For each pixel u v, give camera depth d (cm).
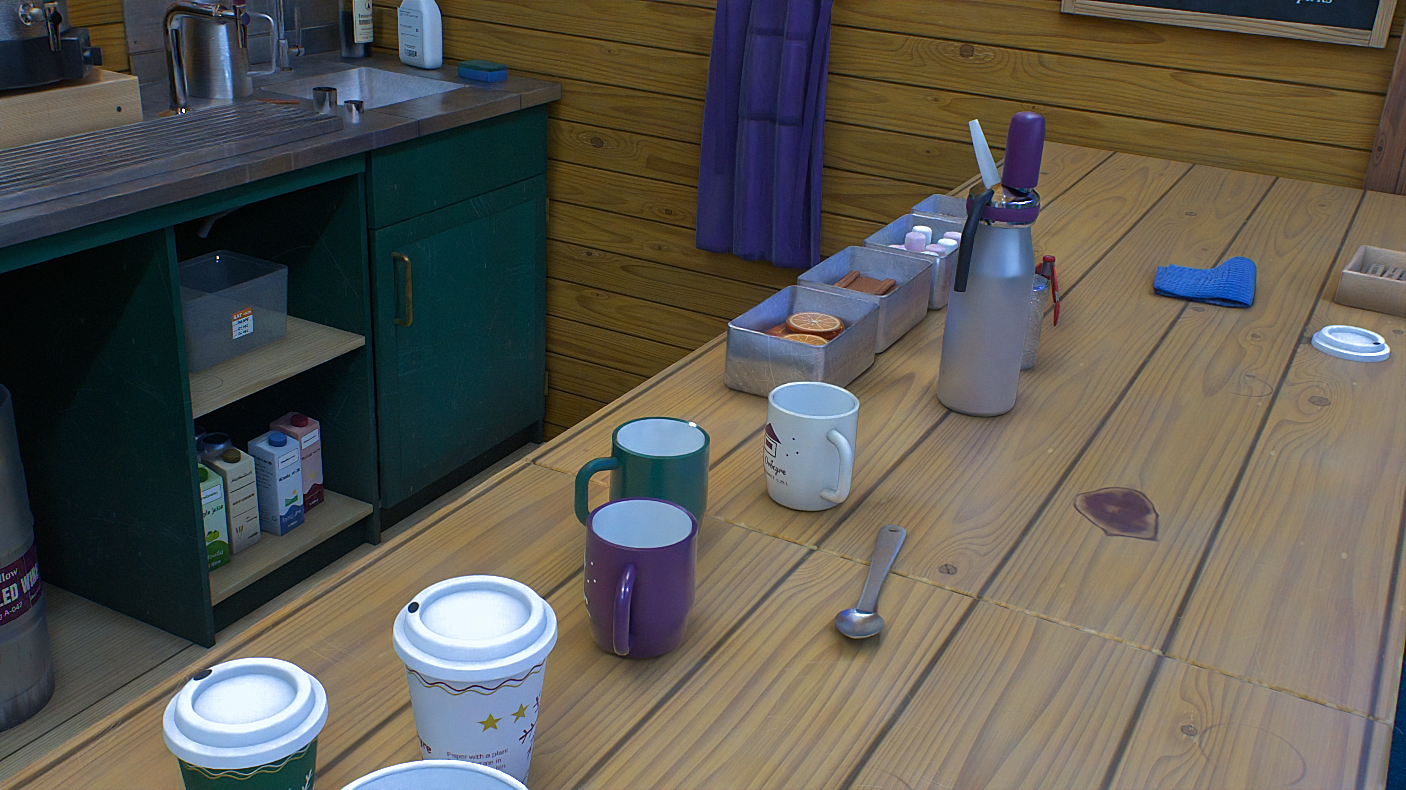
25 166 214.4
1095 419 141.7
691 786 86.0
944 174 276.4
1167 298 178.8
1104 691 97.8
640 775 86.7
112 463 255.2
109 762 85.3
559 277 330.0
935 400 144.0
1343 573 115.2
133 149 227.8
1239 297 176.1
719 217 297.1
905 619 104.9
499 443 336.1
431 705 79.1
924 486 125.6
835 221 291.0
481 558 109.7
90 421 254.1
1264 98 244.3
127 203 214.8
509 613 81.4
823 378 138.8
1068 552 115.9
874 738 91.4
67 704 242.7
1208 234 207.4
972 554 114.6
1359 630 107.2
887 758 89.6
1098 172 239.8
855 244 290.5
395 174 272.2
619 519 100.7
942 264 166.9
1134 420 142.0
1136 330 167.0
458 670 76.7
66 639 260.4
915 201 281.1
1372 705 98.2
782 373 139.7
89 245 213.3
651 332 322.5
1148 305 175.8
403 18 314.8
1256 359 160.1
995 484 126.8
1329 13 233.8
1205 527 121.3
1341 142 240.9
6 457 223.2
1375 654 104.2
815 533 116.4
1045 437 136.9
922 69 271.5
